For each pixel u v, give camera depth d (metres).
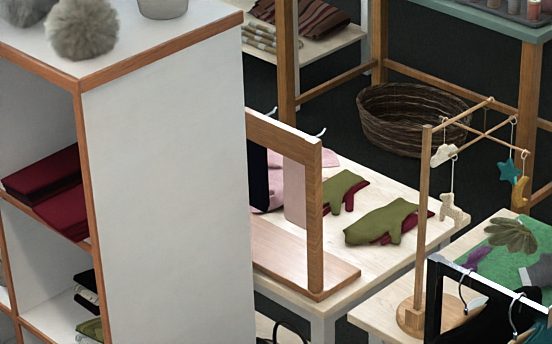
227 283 2.898
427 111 5.515
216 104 2.662
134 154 2.541
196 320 2.865
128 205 2.579
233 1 6.177
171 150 2.613
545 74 5.900
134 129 2.516
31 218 2.902
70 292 3.053
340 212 3.285
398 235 3.153
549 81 5.838
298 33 5.807
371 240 3.149
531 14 4.280
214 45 2.595
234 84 2.680
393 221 3.215
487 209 4.926
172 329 2.815
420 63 6.029
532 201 4.660
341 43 5.733
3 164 2.787
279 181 3.406
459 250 3.121
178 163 2.642
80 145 2.442
